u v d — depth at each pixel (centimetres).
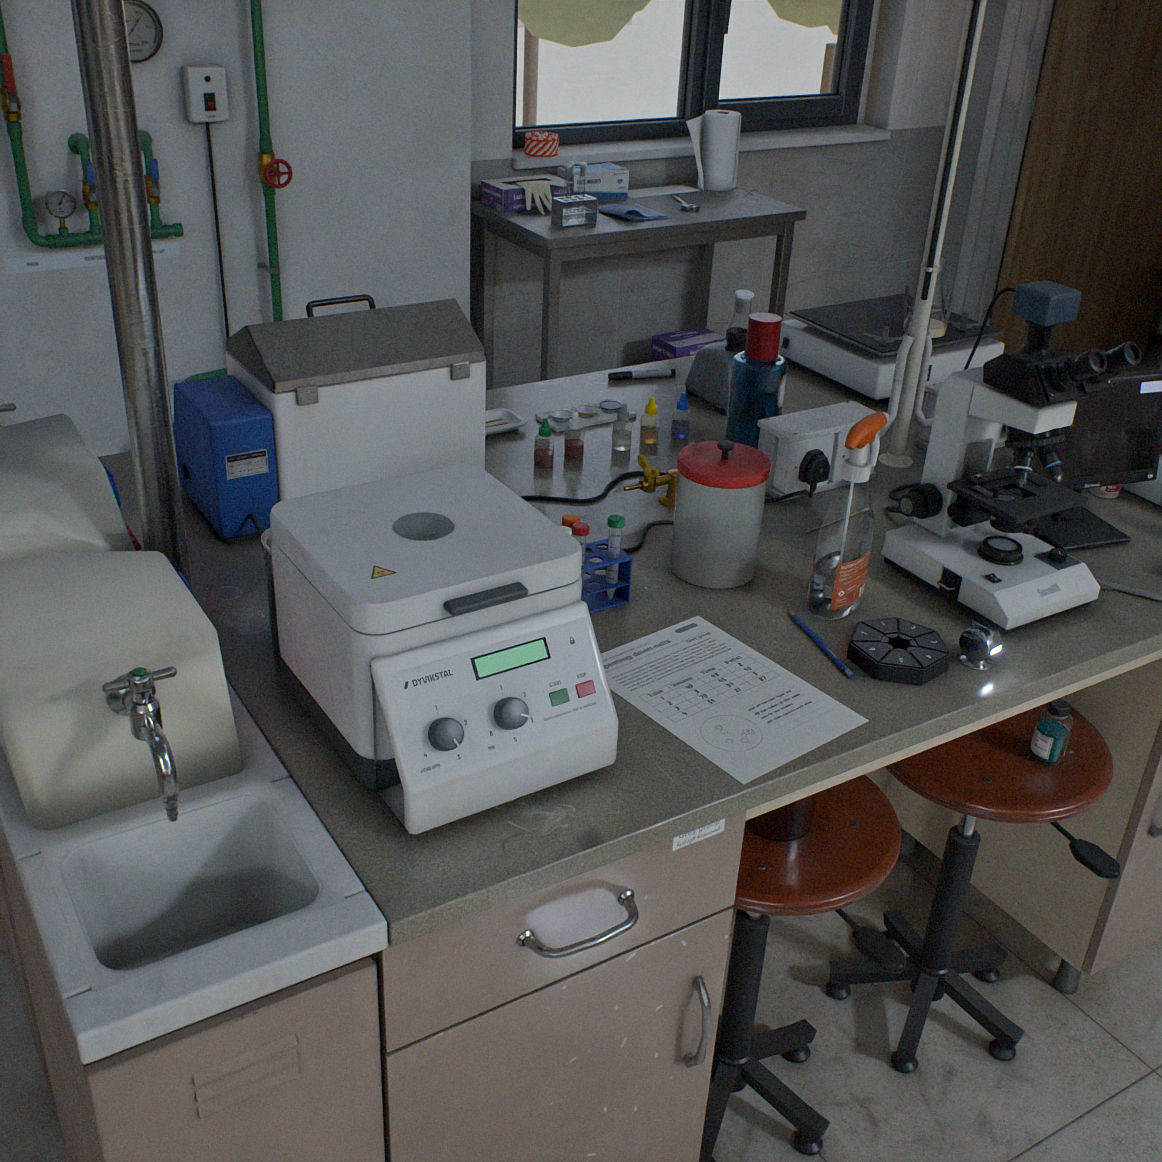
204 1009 113.2
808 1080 211.9
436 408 193.5
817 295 468.8
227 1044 120.7
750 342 211.1
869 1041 219.5
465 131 341.3
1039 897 226.3
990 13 440.2
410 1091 137.9
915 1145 201.9
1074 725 202.8
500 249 391.9
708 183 404.2
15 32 277.2
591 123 406.3
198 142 306.9
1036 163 459.0
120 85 130.2
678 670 161.4
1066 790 188.0
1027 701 176.7
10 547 151.6
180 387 186.5
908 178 467.1
